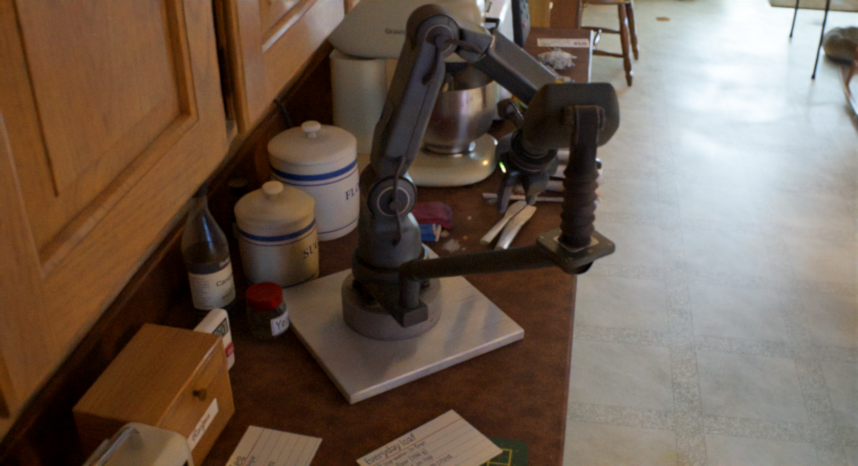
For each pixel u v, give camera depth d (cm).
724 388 262.1
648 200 361.7
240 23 77.7
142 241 63.2
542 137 88.6
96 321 121.4
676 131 419.2
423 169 173.7
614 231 341.0
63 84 51.7
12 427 103.2
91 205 57.3
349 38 168.1
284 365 128.6
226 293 134.3
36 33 48.5
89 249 56.1
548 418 118.4
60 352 53.9
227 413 117.8
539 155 128.2
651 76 481.0
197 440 109.8
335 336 131.5
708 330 286.7
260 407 120.9
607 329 288.1
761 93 460.1
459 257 107.7
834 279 310.6
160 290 135.7
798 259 322.2
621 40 459.2
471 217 164.5
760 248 329.1
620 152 400.1
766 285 308.1
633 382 265.5
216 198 154.5
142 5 60.3
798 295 302.5
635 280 312.1
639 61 501.2
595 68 491.7
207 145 73.1
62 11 50.8
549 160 128.2
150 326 115.2
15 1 46.4
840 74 460.7
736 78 478.6
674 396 259.7
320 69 208.7
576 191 85.7
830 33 505.0
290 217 138.0
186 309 140.6
